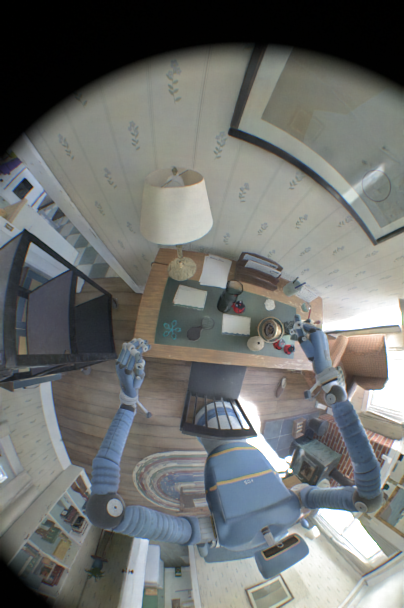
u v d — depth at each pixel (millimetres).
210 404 1286
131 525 104
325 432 1791
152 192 115
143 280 839
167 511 1092
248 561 682
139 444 1055
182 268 511
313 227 350
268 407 1615
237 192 248
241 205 305
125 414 378
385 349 902
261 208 312
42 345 261
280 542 197
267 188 223
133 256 529
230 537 240
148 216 168
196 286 570
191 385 859
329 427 1743
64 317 337
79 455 675
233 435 548
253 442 1565
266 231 431
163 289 515
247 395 1505
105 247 366
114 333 961
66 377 700
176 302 539
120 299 957
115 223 260
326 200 211
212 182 204
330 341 1473
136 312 1042
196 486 1284
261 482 510
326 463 1179
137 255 530
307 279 753
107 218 214
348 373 1556
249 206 308
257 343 614
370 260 389
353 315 1097
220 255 630
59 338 330
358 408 1547
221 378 932
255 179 193
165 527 164
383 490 572
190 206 181
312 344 412
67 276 305
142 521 132
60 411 625
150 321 505
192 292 563
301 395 1817
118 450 249
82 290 730
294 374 1743
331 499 266
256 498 408
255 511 337
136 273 720
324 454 1361
